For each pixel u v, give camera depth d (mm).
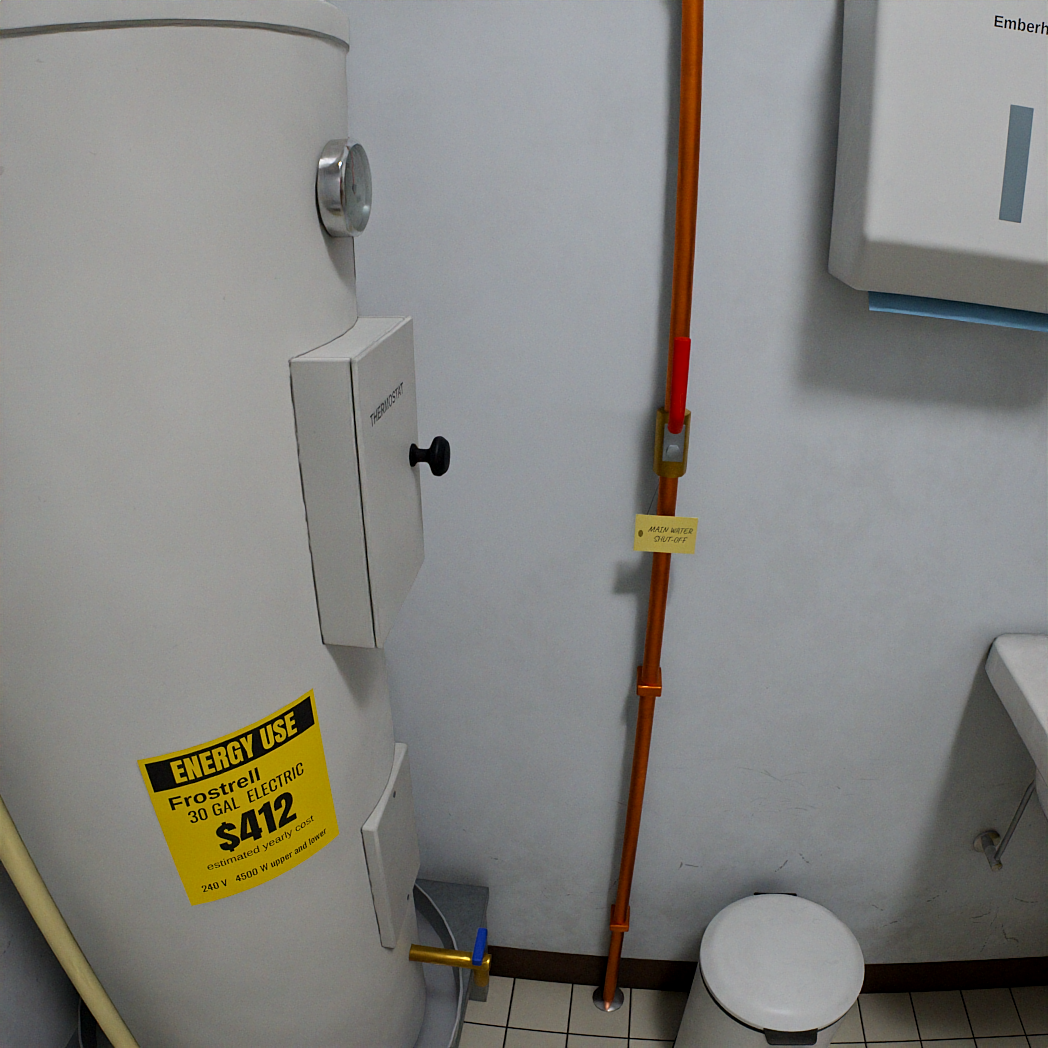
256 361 500
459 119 775
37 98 351
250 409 507
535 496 958
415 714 1136
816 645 999
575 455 928
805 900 1129
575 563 992
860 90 632
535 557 995
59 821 557
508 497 964
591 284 837
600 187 790
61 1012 961
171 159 408
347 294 596
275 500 546
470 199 812
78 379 425
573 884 1260
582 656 1052
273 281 494
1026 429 832
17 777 539
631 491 939
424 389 916
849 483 896
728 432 890
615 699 1077
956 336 800
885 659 994
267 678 584
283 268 499
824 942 1039
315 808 665
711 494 927
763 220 781
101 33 353
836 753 1073
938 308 721
